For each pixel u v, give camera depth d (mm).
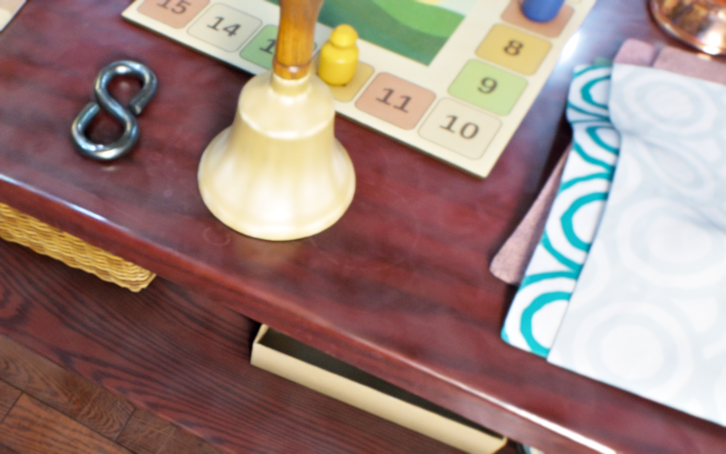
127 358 726
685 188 303
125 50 394
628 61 368
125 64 375
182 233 326
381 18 395
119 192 340
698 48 377
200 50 387
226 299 326
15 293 772
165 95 374
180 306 756
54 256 778
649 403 276
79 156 353
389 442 670
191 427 684
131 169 347
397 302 303
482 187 335
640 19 394
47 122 366
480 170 335
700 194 305
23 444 857
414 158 345
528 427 281
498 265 306
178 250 321
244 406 694
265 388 703
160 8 406
